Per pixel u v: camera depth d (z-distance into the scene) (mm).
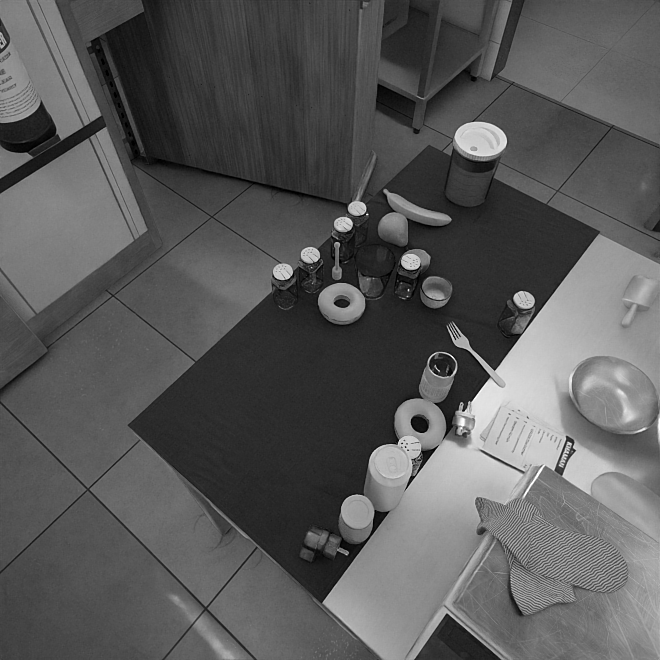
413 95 2607
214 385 1097
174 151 2527
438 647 813
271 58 1981
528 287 1219
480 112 2845
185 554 1739
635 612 796
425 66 2465
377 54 2129
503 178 2598
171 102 2296
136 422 1057
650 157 2663
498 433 1039
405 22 2891
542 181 2586
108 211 2063
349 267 1250
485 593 808
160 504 1819
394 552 936
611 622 790
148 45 2104
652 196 2531
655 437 1041
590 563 827
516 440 1032
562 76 2993
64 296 2119
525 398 1082
